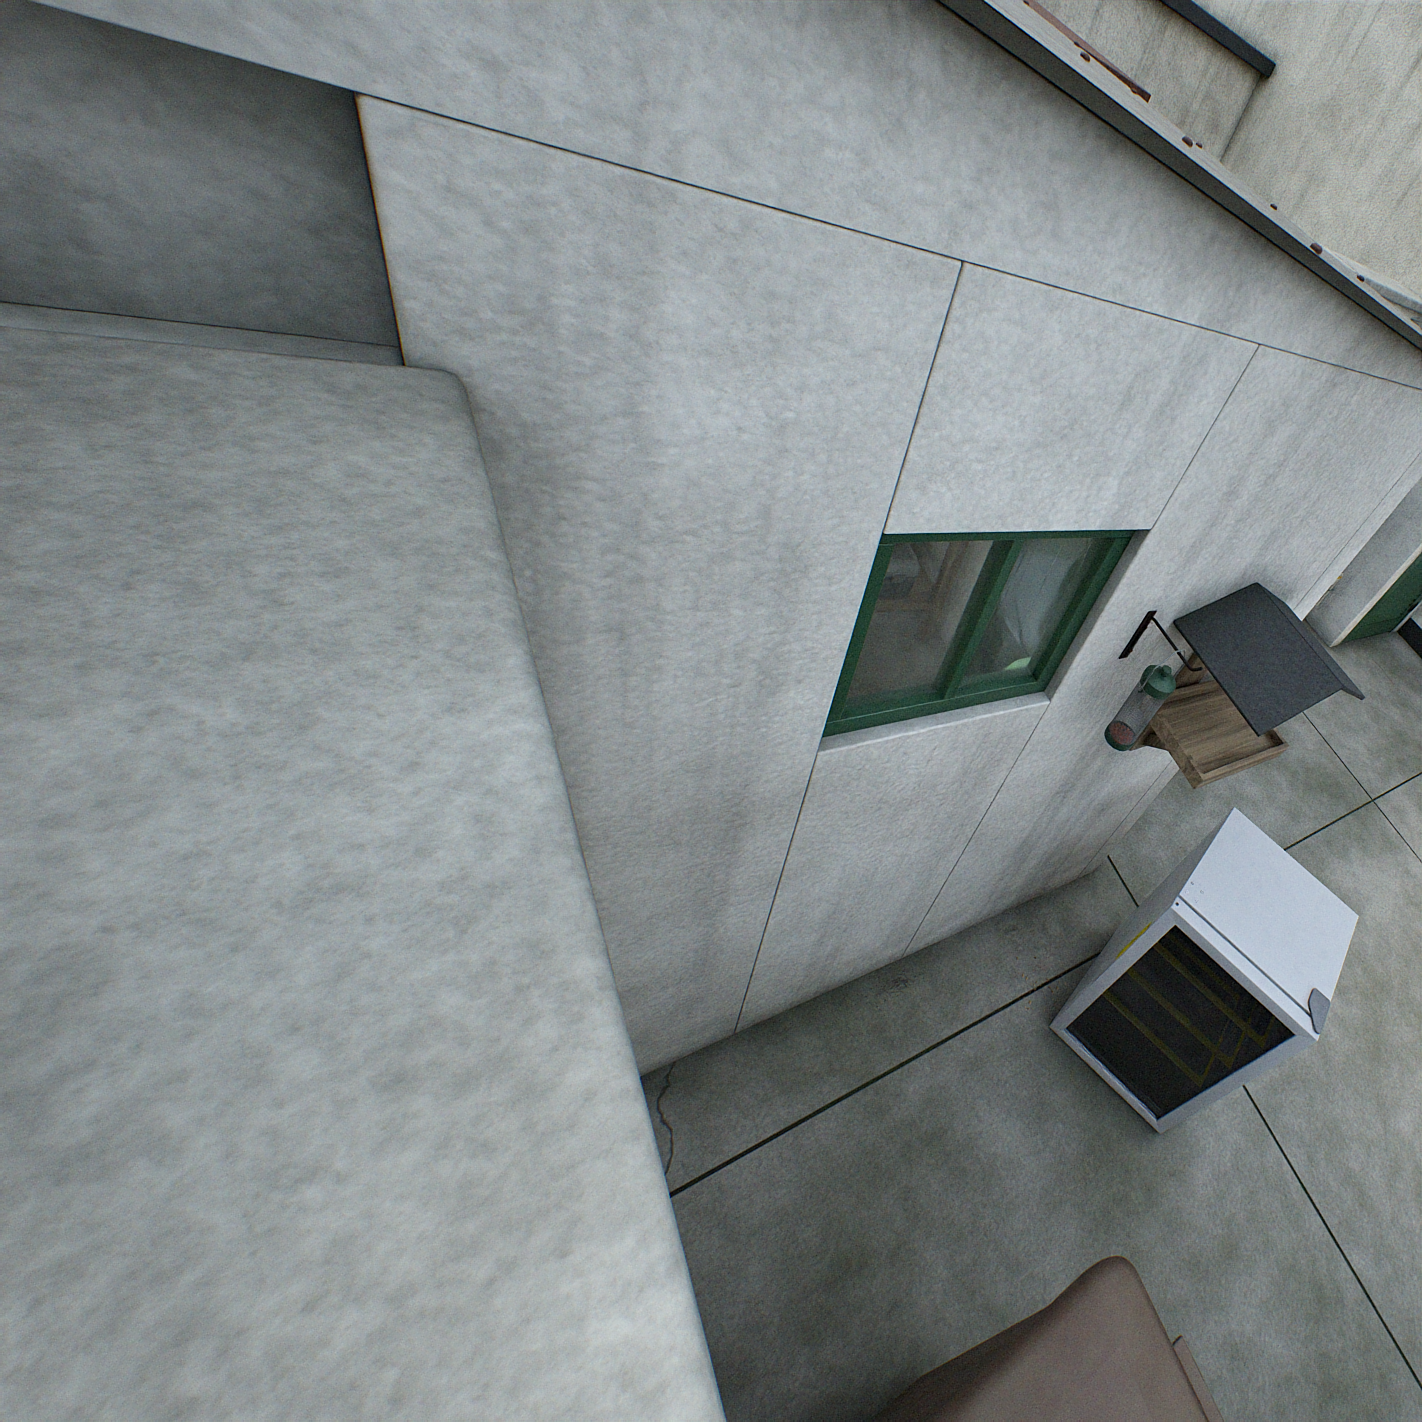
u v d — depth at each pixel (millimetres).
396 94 422
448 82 430
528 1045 307
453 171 458
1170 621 1532
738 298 605
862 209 606
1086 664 1465
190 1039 266
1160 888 2374
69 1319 219
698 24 470
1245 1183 2322
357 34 399
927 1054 2134
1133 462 1061
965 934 2426
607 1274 276
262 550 386
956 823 1708
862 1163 1893
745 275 595
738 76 500
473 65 430
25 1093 242
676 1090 1814
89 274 472
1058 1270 1940
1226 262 872
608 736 891
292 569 387
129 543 359
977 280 711
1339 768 4075
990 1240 1913
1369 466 1505
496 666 403
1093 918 2697
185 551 369
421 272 485
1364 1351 2163
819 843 1404
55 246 457
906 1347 1705
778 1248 1713
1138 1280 1143
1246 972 1809
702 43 478
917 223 639
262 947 289
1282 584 1720
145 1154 245
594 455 635
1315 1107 2616
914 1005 2205
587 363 579
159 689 327
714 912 1377
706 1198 1711
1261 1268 2179
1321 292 1009
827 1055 2014
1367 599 4701
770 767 1128
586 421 611
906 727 1289
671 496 703
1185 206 780
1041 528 1057
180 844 298
